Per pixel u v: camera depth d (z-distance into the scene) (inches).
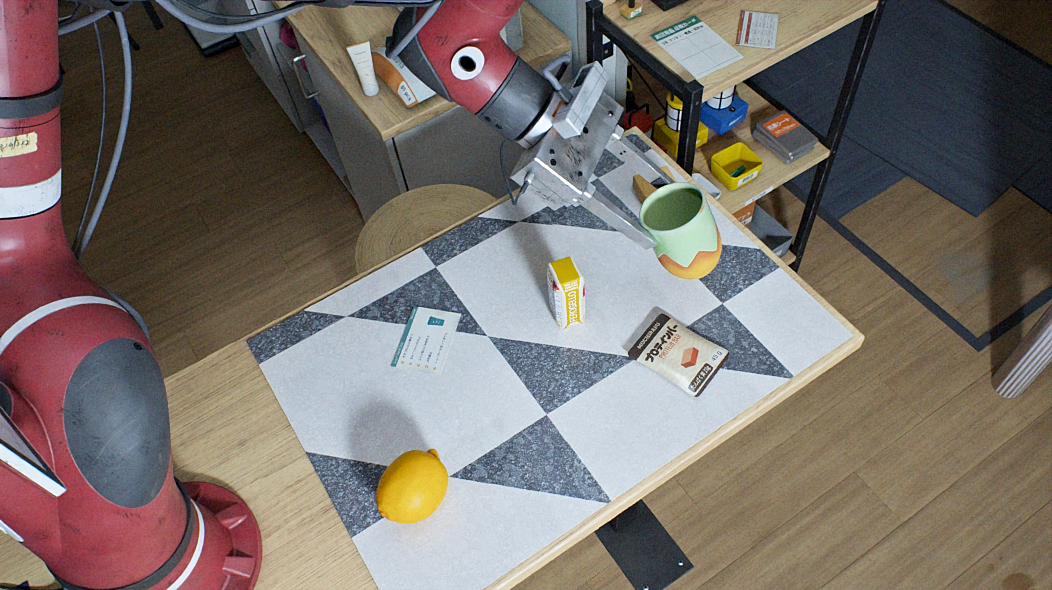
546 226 48.20
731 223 47.40
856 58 65.90
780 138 73.37
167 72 117.62
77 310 28.53
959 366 82.69
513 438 40.62
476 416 41.45
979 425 78.98
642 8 62.42
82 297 29.25
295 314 45.91
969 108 102.37
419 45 34.02
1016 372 77.17
